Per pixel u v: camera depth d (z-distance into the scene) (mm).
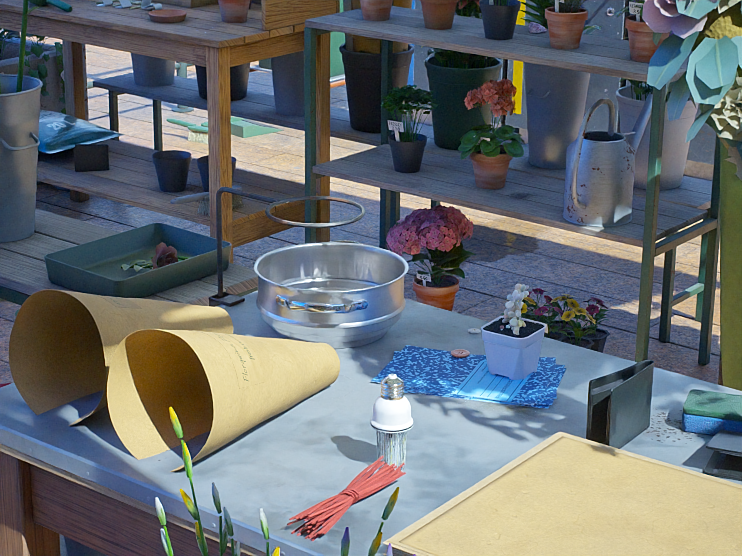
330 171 4791
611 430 1943
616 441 1960
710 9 933
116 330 2004
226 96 4818
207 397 2049
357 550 1733
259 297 2298
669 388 2151
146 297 2696
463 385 2147
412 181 4687
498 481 1848
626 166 4267
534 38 4480
